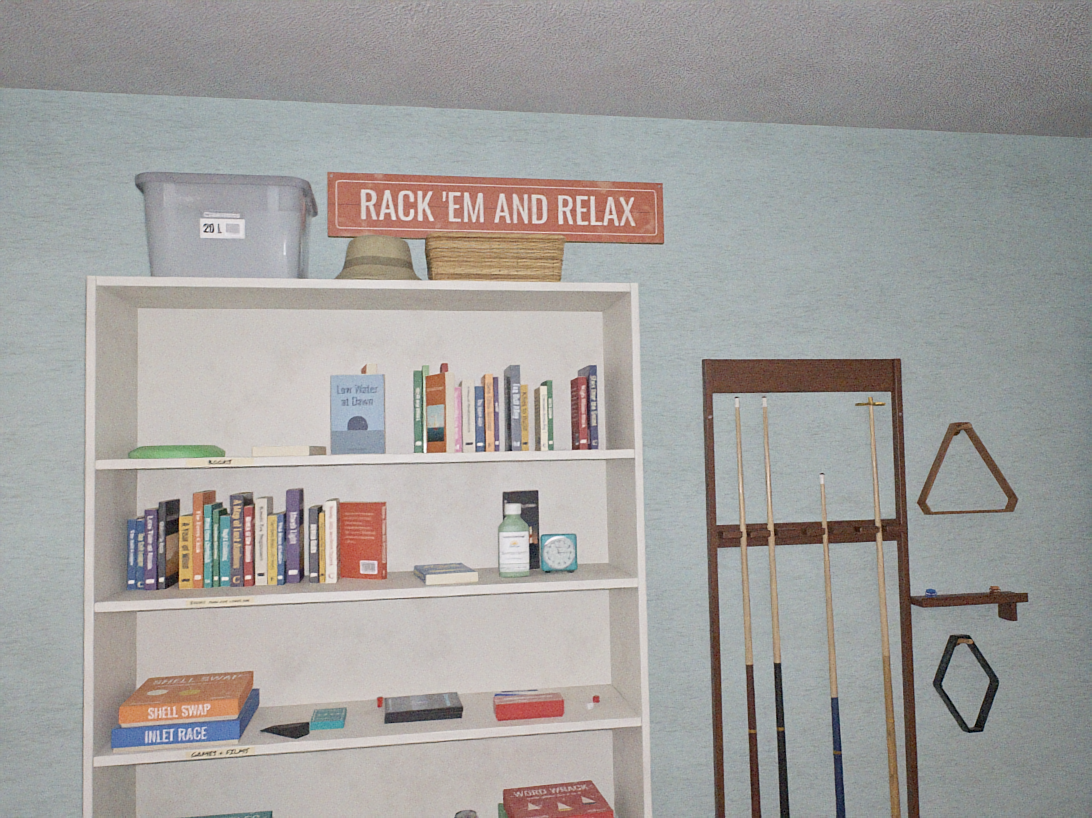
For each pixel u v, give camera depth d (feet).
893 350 8.466
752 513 8.136
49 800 7.012
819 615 8.192
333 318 7.565
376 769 7.423
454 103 7.750
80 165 7.310
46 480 7.136
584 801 7.121
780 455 8.213
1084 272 8.868
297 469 7.446
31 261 7.206
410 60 6.887
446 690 7.556
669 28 6.448
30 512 7.103
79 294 7.254
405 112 7.793
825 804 8.103
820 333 8.347
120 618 6.758
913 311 8.524
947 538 8.455
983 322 8.645
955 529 8.474
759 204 8.314
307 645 7.383
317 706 7.268
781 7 6.173
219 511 6.860
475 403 7.229
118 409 6.770
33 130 7.263
